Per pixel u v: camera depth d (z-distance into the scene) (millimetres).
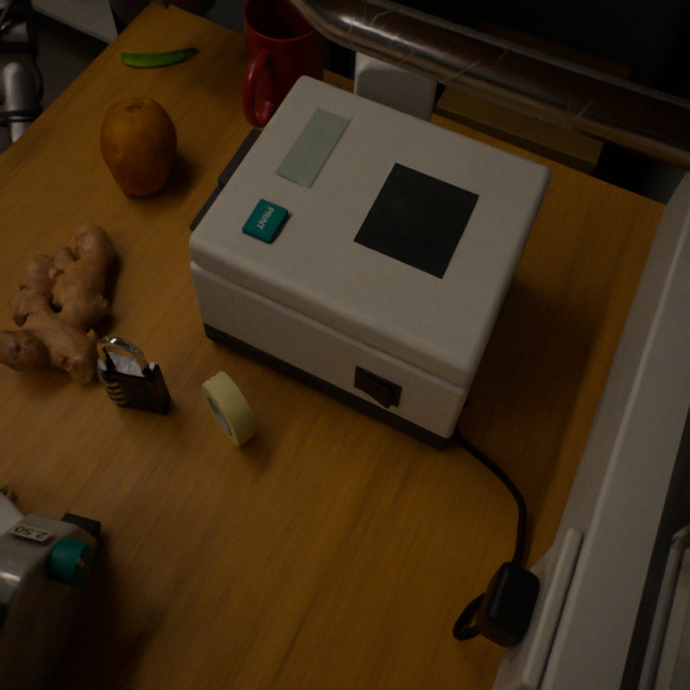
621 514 391
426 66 63
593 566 377
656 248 568
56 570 439
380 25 64
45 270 619
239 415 532
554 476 565
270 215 509
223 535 536
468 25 1765
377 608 513
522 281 658
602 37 1625
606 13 1583
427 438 557
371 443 575
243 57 802
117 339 511
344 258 498
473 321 474
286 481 558
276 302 515
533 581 399
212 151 731
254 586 518
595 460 450
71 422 579
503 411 592
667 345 445
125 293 642
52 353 580
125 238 673
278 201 522
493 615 390
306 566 526
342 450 572
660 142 58
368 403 562
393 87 617
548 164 731
